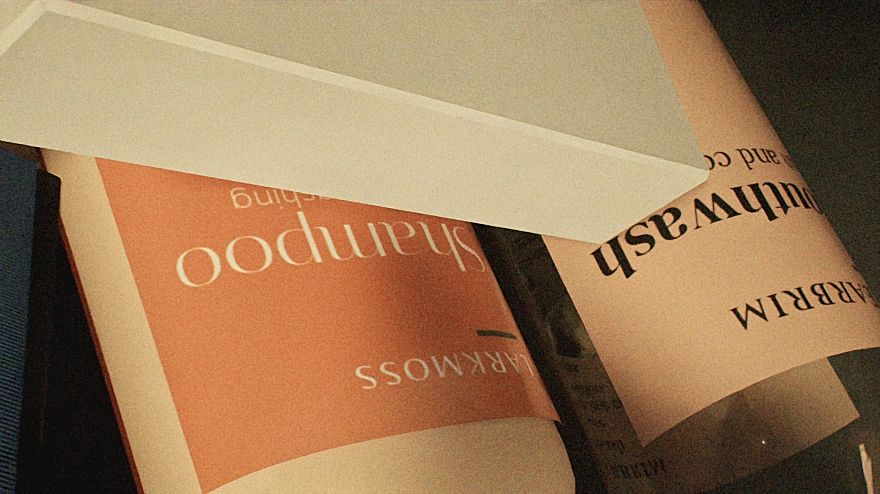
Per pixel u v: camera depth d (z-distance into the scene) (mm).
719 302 279
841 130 577
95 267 248
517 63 206
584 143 210
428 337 244
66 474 382
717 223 287
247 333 232
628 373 285
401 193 206
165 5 155
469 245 267
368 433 228
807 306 280
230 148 179
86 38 149
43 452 384
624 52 234
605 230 243
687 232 286
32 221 87
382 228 254
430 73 188
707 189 291
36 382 74
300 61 168
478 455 236
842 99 588
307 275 241
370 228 253
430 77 187
